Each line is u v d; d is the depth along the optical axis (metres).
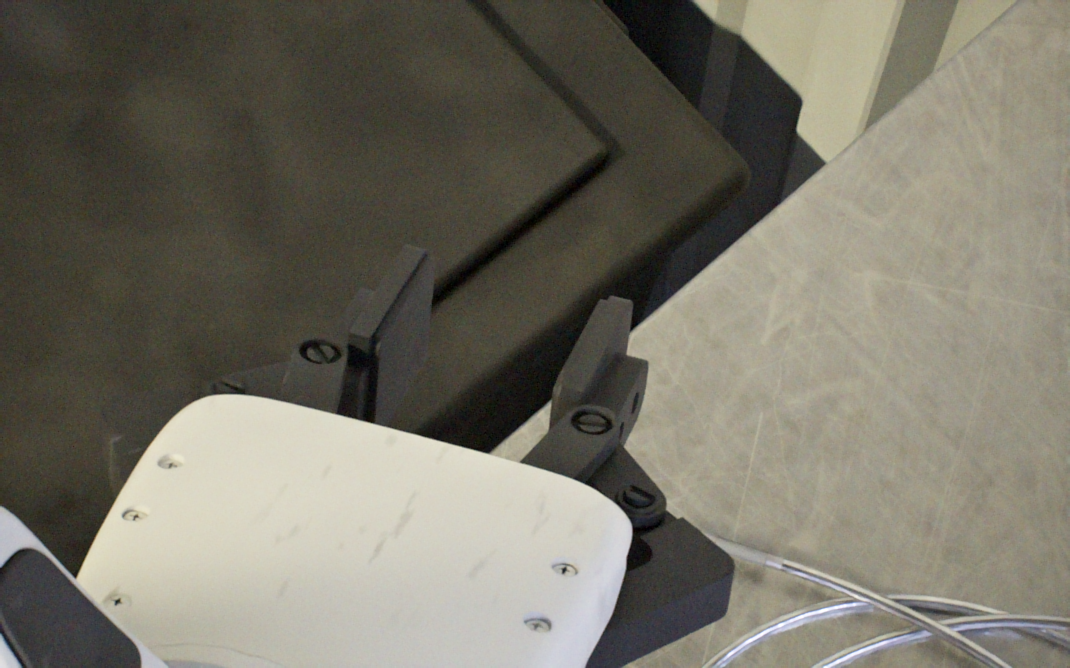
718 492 0.938
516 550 0.620
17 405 1.220
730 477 0.940
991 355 0.954
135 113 1.259
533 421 0.944
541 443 0.664
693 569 0.646
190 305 1.234
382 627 0.594
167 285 1.236
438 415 1.234
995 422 0.947
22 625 0.518
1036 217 0.968
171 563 0.606
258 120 1.259
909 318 0.957
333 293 1.237
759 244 0.963
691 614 0.644
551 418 0.684
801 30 1.300
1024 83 0.982
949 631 0.917
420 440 0.649
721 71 1.399
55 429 1.217
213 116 1.259
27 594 0.522
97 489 1.210
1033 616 0.920
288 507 0.622
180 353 1.228
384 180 1.252
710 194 1.266
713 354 0.952
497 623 0.602
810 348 0.953
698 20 1.366
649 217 1.261
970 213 0.968
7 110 1.258
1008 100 0.980
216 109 1.260
